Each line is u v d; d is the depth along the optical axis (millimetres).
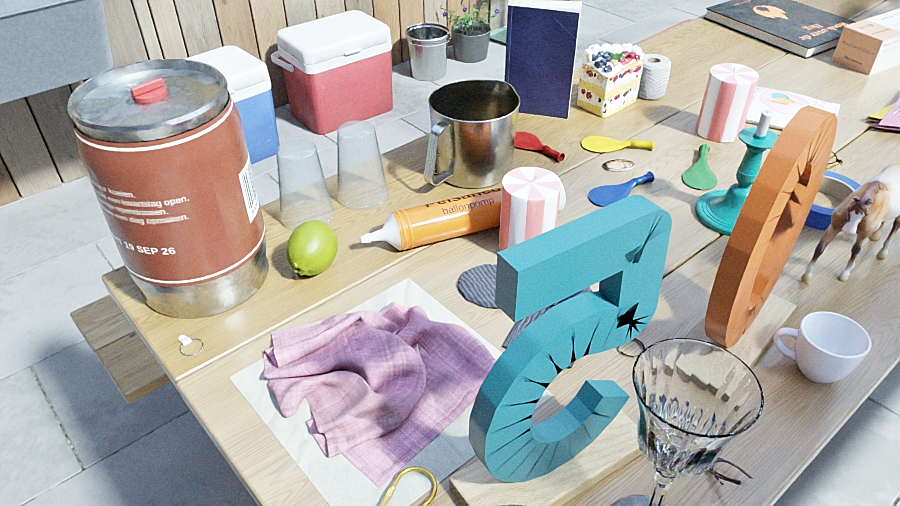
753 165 866
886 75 1250
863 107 1158
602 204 946
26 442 1576
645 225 471
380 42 2563
